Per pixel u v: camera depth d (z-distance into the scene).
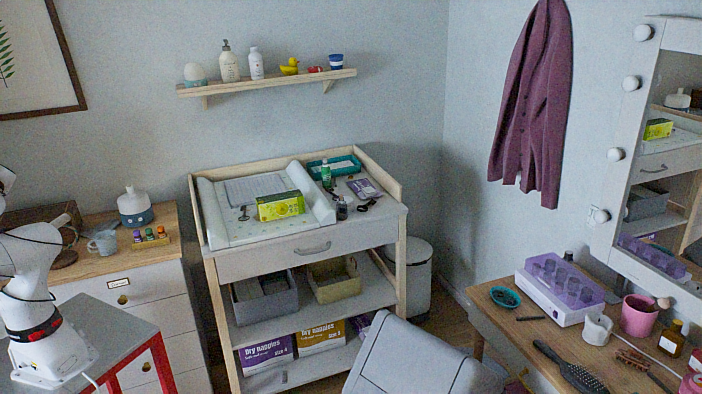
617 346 1.428
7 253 1.196
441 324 2.621
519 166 1.916
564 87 1.661
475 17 2.116
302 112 2.250
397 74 2.339
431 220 2.792
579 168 1.720
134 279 1.780
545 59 1.690
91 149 2.002
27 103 1.850
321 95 2.249
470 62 2.215
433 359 1.314
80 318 1.522
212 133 2.146
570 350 1.421
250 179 2.155
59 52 1.818
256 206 1.863
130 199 1.924
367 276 2.301
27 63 1.798
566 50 1.625
